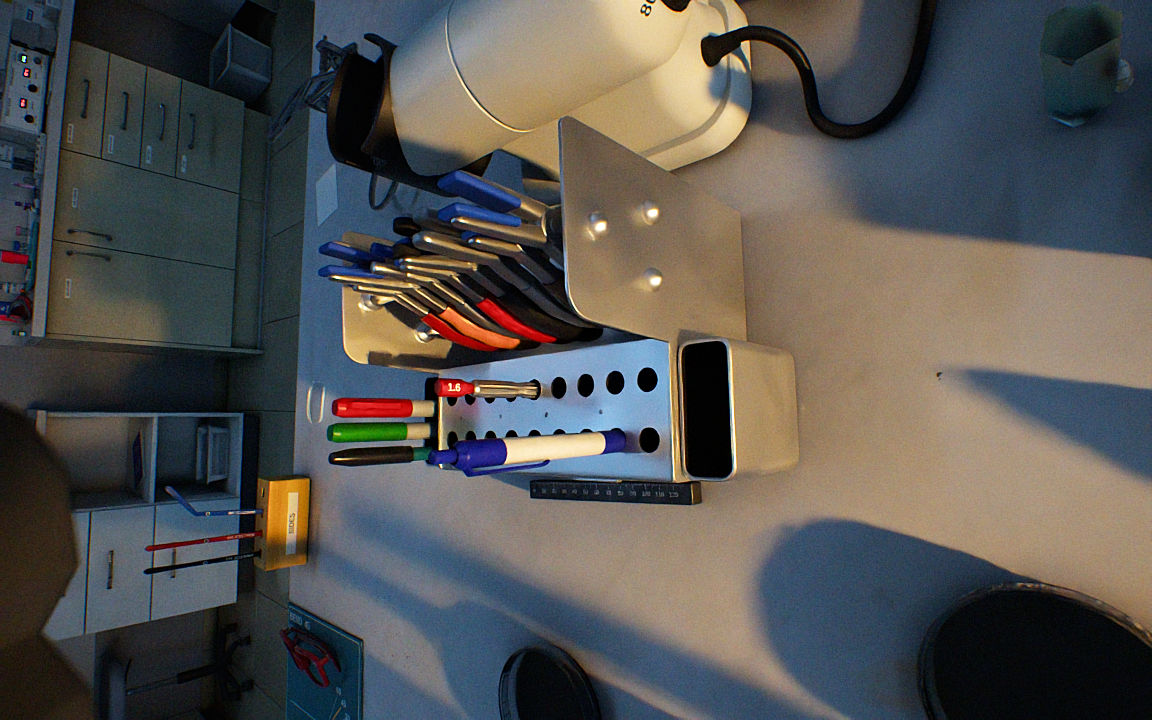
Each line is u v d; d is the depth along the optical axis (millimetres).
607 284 226
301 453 711
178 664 3068
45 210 2285
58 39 2323
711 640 323
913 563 258
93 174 2434
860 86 285
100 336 2436
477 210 191
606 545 378
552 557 411
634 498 351
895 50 274
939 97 261
